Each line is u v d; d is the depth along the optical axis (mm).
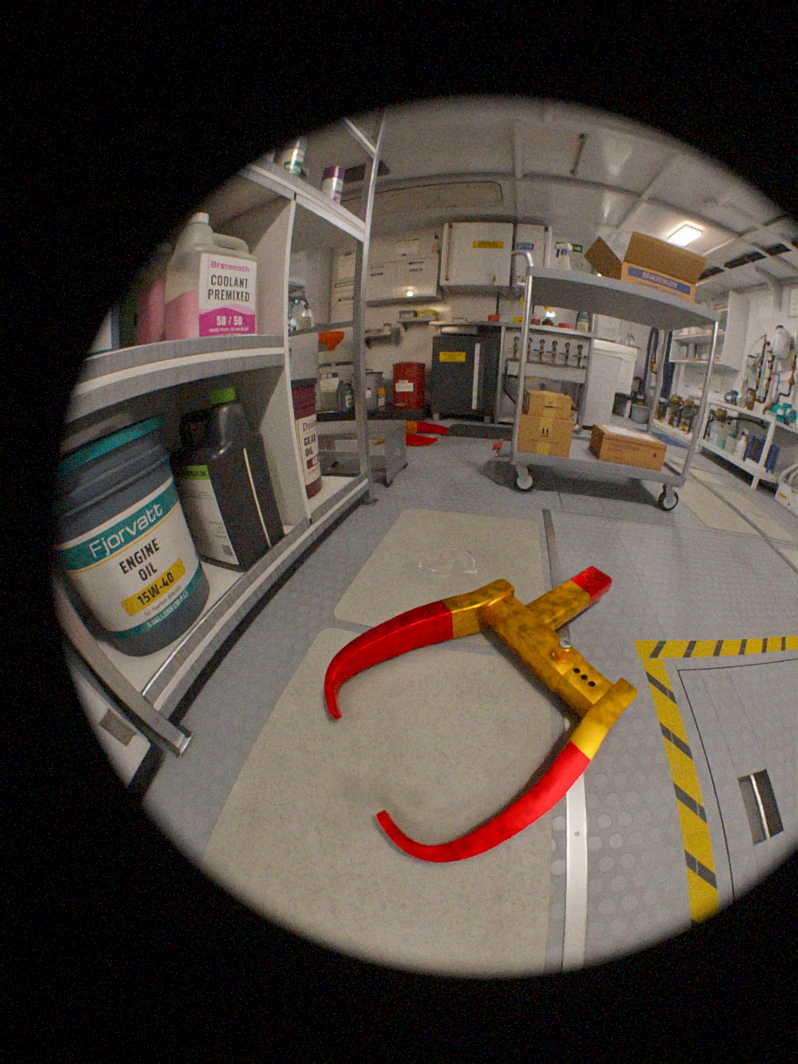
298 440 736
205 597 432
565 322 2366
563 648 440
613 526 1032
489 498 1156
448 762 365
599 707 373
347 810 279
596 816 294
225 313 316
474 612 550
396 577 720
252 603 500
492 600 562
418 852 221
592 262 947
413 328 2516
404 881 209
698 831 240
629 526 1042
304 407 718
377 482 1238
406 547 834
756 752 326
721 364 2246
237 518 474
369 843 246
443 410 2510
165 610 321
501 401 2789
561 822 291
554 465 1132
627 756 371
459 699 461
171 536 338
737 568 840
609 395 2517
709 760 339
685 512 1211
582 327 2093
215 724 325
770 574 814
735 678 476
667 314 880
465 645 564
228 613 431
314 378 725
